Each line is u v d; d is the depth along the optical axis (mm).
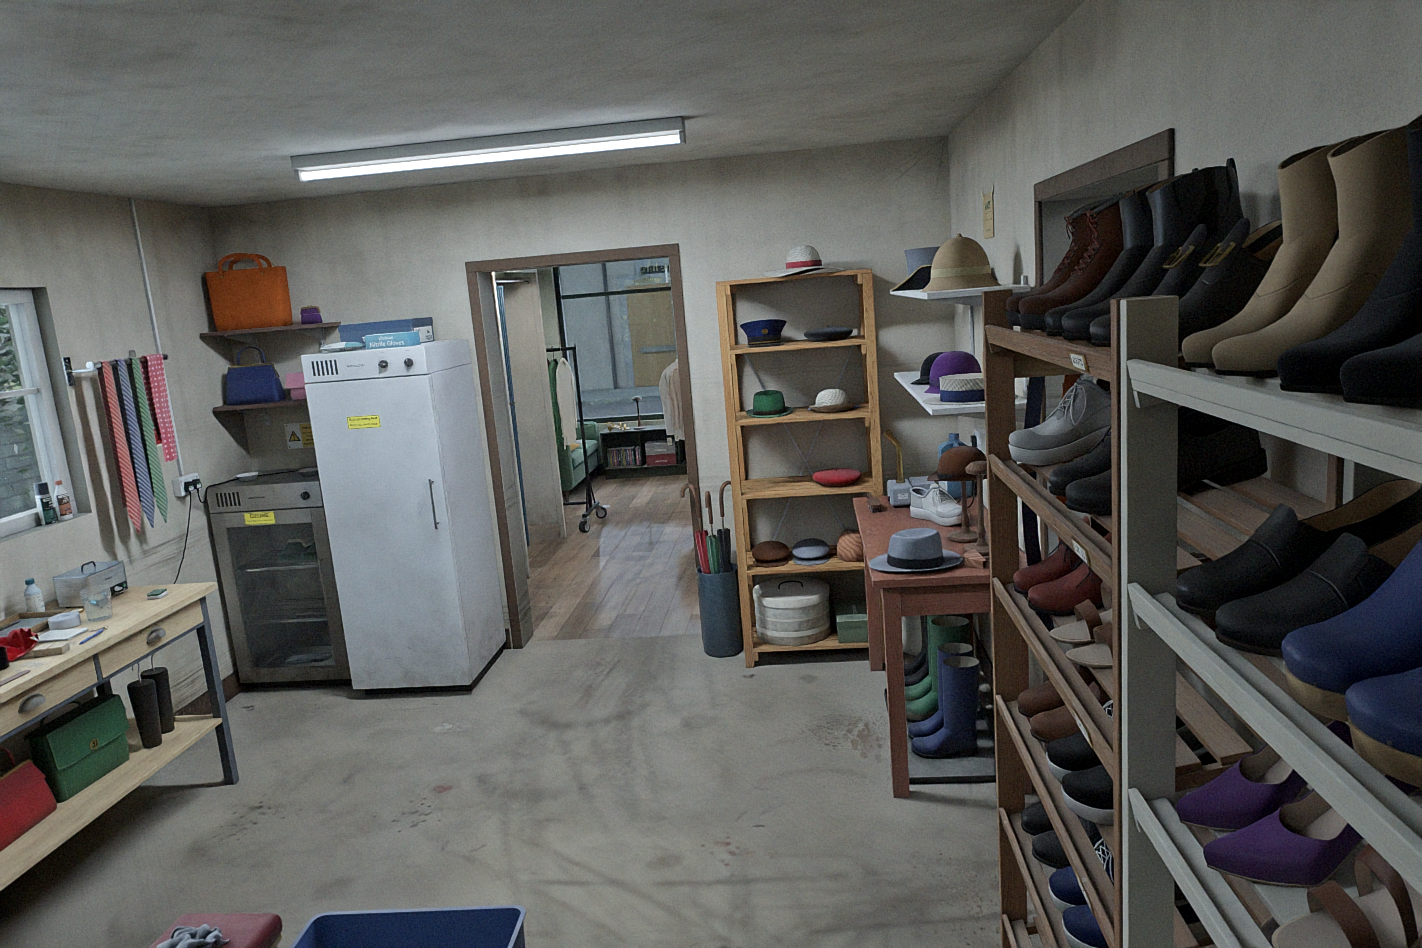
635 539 7447
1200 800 1143
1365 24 1240
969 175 4096
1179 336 1207
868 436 4850
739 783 3668
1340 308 909
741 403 4932
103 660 3312
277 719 4618
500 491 5128
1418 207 811
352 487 4545
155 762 3581
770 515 5030
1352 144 945
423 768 4000
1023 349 1687
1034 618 1889
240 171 3927
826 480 4602
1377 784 735
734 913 2911
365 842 3473
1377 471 1134
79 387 4039
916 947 2699
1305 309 943
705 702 4411
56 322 3937
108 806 3297
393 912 2403
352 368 4434
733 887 3037
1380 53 1212
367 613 4660
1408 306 796
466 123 3306
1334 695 807
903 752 3438
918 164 4634
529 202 4840
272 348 5109
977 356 4179
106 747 3516
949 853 3120
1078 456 1911
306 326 4775
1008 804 2208
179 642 4565
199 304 4879
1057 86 2673
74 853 3563
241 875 3330
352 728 4446
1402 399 715
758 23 2345
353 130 3263
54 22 1909
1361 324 827
